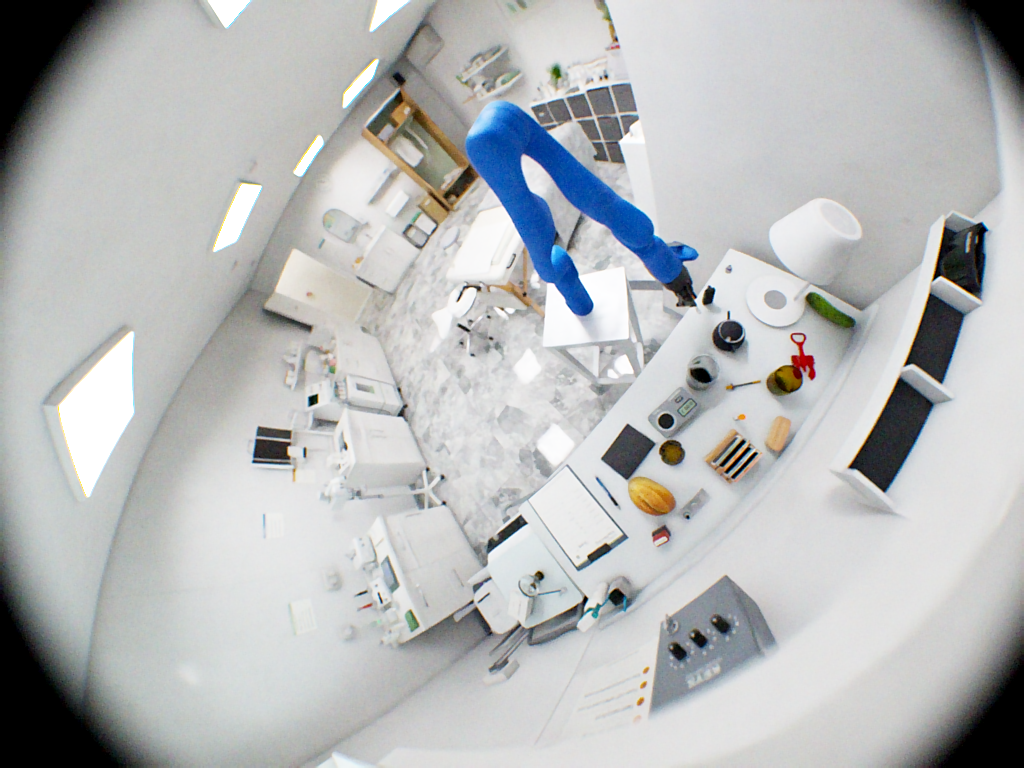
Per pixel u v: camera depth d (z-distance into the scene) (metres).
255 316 2.523
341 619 0.990
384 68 1.941
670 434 0.617
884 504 0.130
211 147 0.492
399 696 0.775
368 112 2.449
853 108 0.147
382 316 4.402
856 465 0.172
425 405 2.763
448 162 3.732
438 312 2.211
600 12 0.915
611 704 0.223
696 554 0.475
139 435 0.622
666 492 0.560
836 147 0.222
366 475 1.951
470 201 3.810
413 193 3.753
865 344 0.346
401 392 3.160
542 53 1.501
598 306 0.888
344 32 0.683
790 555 0.232
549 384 1.938
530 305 1.943
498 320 2.464
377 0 0.581
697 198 0.634
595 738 0.054
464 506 2.057
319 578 1.113
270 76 0.511
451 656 1.177
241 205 1.084
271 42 0.353
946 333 0.115
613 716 0.195
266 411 1.782
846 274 0.400
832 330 0.443
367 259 3.639
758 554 0.300
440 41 1.693
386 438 2.302
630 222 0.387
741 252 0.681
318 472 1.783
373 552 1.394
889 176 0.173
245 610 0.650
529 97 2.173
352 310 5.291
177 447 0.906
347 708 0.576
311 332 2.973
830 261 0.284
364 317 5.136
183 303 0.897
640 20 0.251
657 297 1.636
